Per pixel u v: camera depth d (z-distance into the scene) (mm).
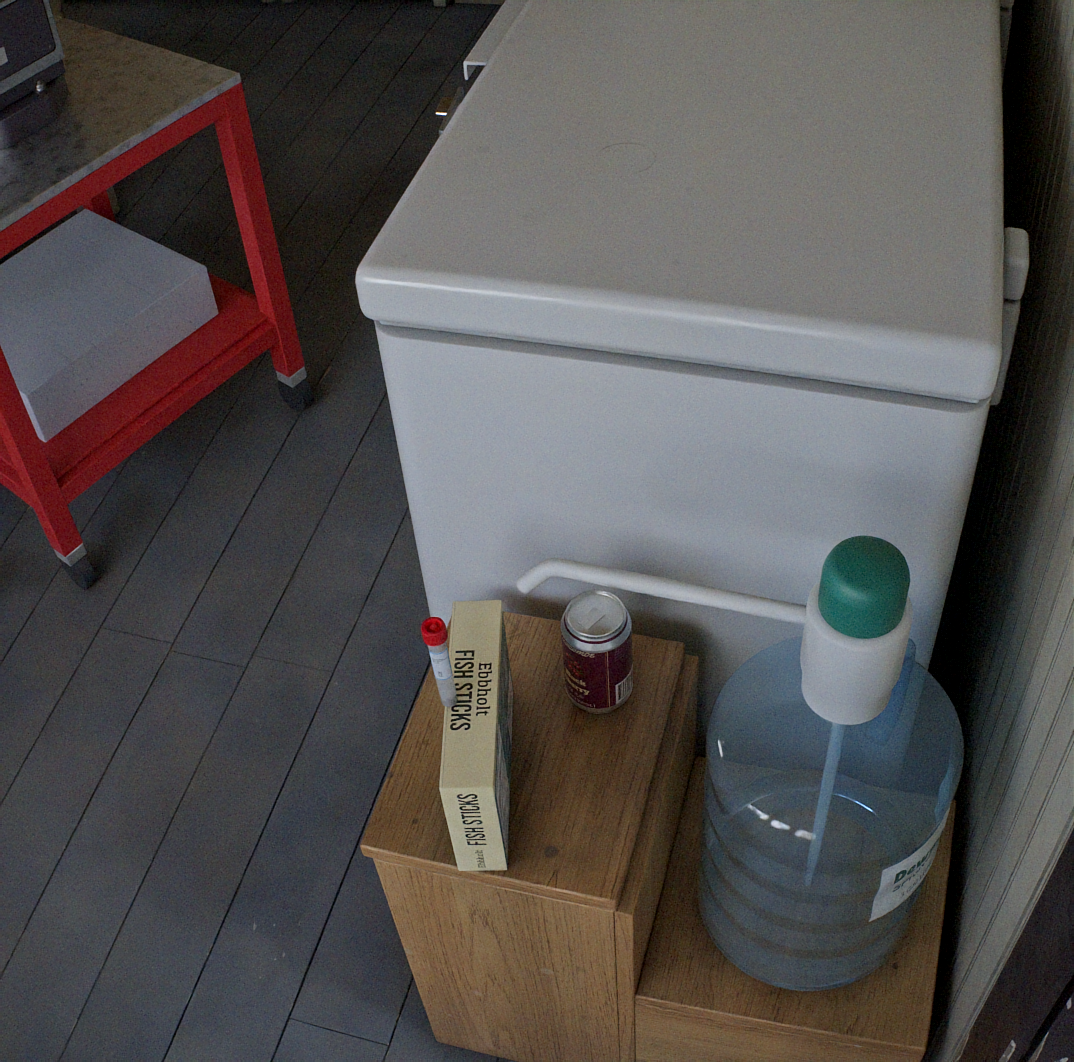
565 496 1310
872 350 1081
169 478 2268
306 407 2337
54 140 1802
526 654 1352
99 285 2129
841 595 973
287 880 1725
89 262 2179
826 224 1179
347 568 2098
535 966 1306
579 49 1441
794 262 1142
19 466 1899
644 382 1176
